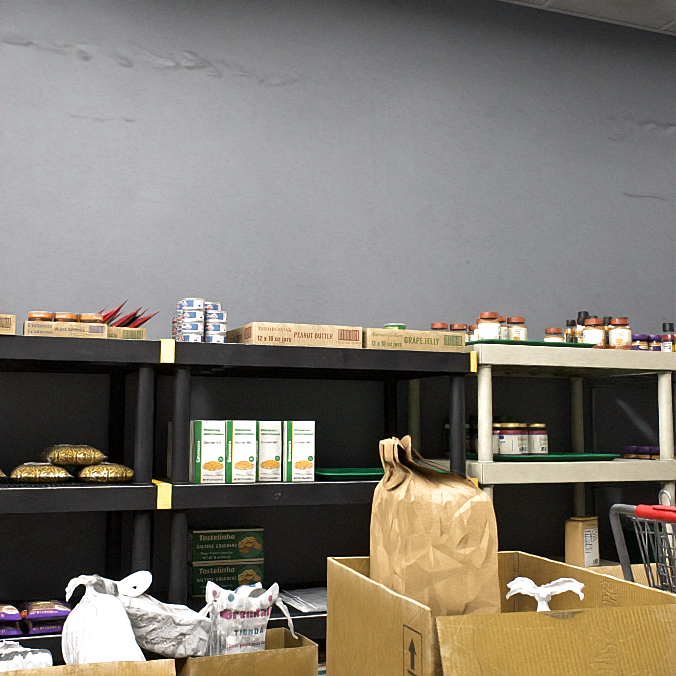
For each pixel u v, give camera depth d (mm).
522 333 3253
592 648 1417
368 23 3602
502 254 3733
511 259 3747
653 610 1473
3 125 3060
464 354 2940
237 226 3328
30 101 3099
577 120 3933
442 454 3551
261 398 3303
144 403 2571
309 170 3453
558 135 3889
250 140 3377
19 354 2443
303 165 3446
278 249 3379
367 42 3593
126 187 3192
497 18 3829
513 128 3808
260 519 3261
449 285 3630
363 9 3600
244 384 3284
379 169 3562
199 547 2992
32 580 2965
